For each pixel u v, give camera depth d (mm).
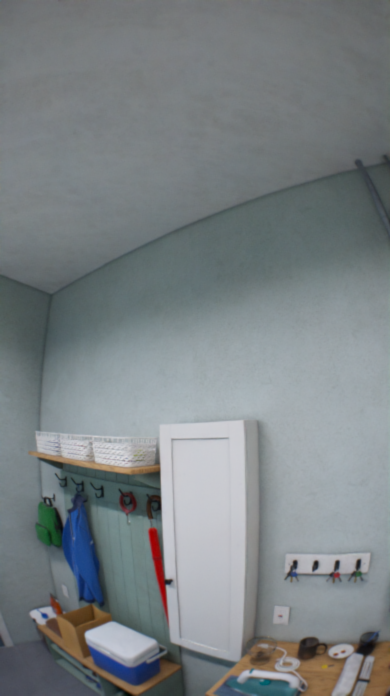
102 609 1358
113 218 1549
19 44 458
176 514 1142
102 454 1295
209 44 610
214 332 1393
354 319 1051
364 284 1050
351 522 868
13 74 582
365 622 655
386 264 1007
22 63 549
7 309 1999
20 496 1764
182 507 1135
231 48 624
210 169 1237
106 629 1045
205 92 825
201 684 862
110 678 761
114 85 760
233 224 1471
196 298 1494
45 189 1249
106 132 983
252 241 1385
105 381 1733
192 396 1381
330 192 1199
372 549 783
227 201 1457
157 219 1588
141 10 450
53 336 2200
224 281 1424
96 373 1796
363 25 394
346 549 840
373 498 850
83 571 1326
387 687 245
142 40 579
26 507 1773
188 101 867
